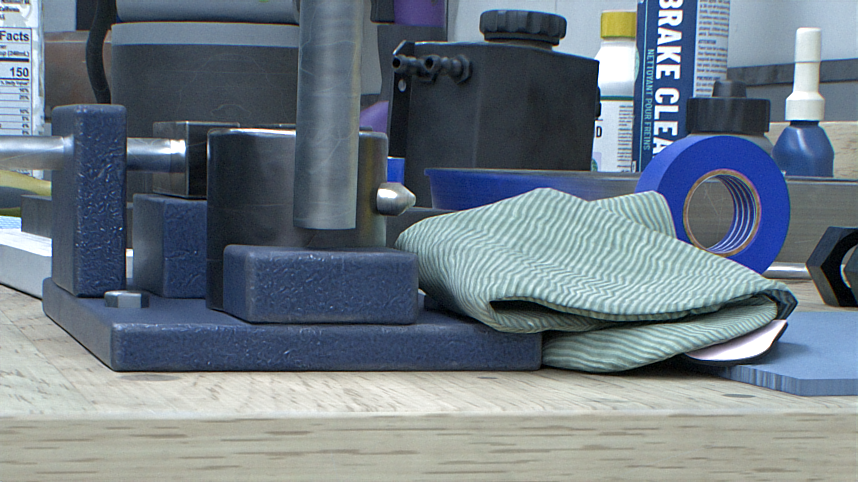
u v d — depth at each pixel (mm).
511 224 586
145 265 638
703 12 1479
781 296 570
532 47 1389
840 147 1391
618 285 564
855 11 1407
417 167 1422
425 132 1417
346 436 459
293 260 527
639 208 647
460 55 1391
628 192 983
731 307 562
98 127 594
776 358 555
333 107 526
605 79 1583
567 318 543
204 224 605
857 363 546
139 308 568
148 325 521
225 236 558
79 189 595
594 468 475
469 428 466
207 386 496
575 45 1936
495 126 1391
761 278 566
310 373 530
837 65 1430
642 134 1504
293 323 531
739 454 483
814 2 1465
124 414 447
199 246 606
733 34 1597
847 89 1419
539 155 1409
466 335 541
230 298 547
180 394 479
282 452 456
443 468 466
